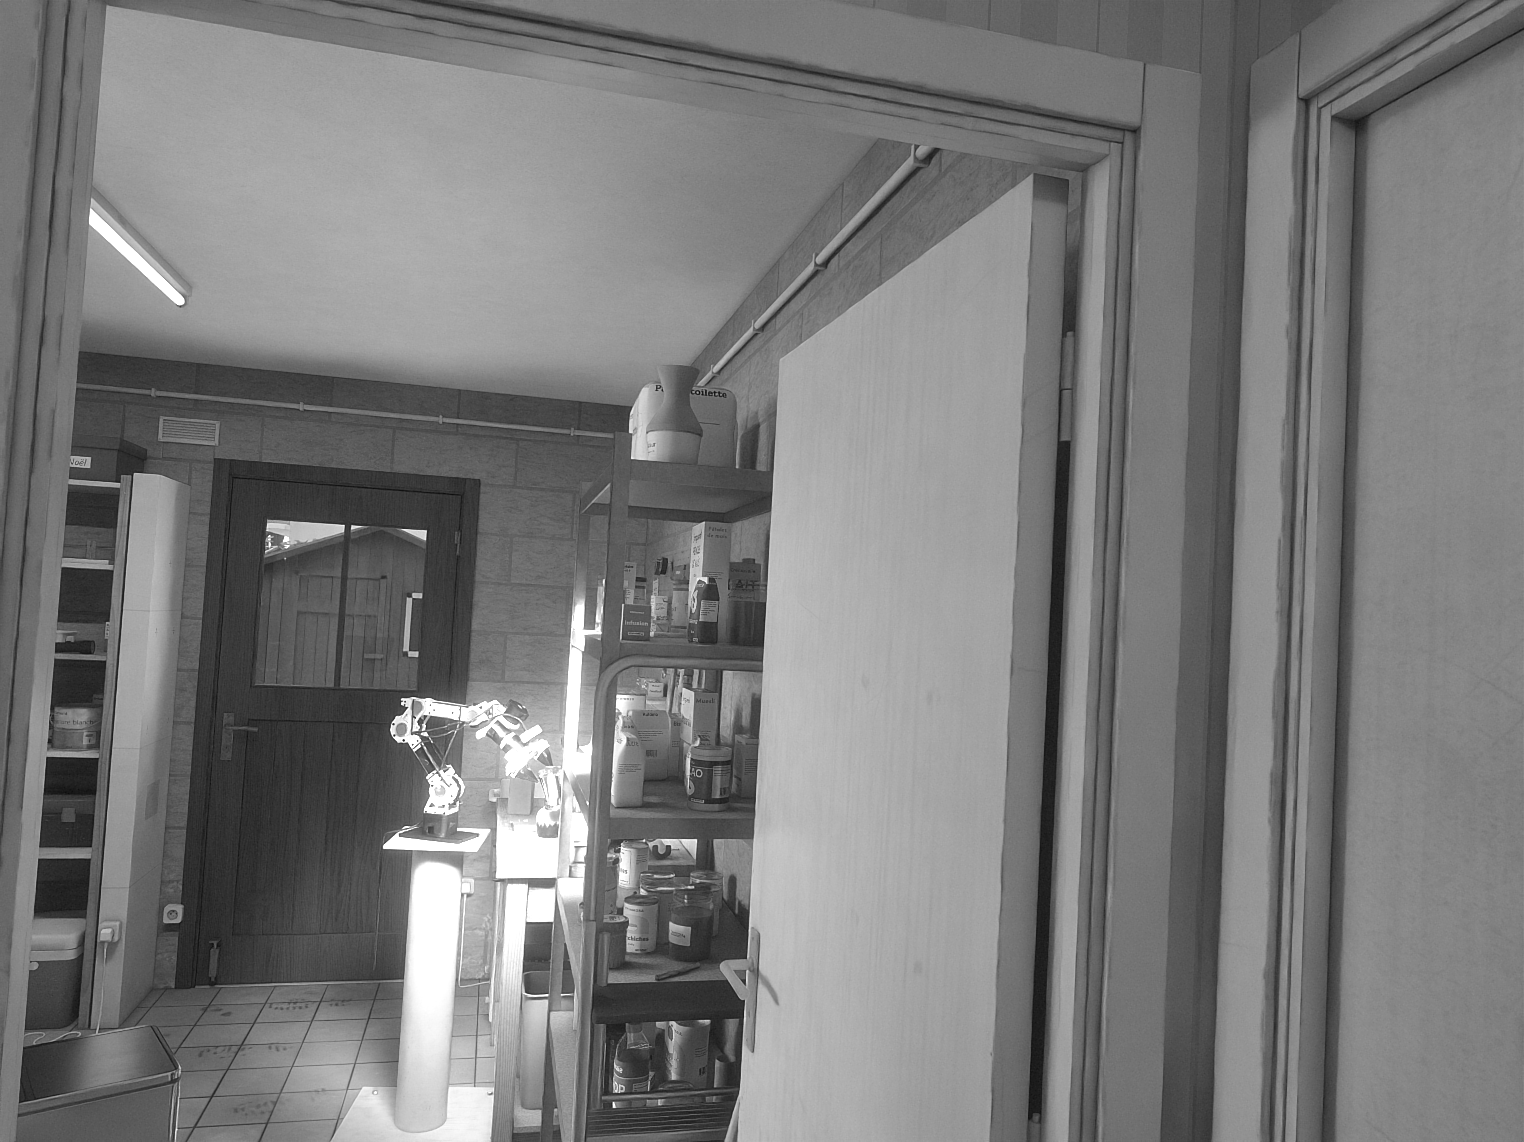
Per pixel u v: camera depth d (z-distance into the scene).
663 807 2.195
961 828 1.074
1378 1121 0.791
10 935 0.730
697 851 3.003
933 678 1.159
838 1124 1.341
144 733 3.900
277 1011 4.047
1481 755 0.728
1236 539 0.922
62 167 0.749
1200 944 0.953
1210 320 0.974
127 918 3.842
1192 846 0.956
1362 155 0.864
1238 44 0.980
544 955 3.864
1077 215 1.249
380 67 1.804
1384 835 0.802
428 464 4.509
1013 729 0.999
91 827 3.905
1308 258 0.875
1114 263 0.953
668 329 3.391
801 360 1.696
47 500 0.742
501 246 2.683
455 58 0.871
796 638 1.631
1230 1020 0.892
